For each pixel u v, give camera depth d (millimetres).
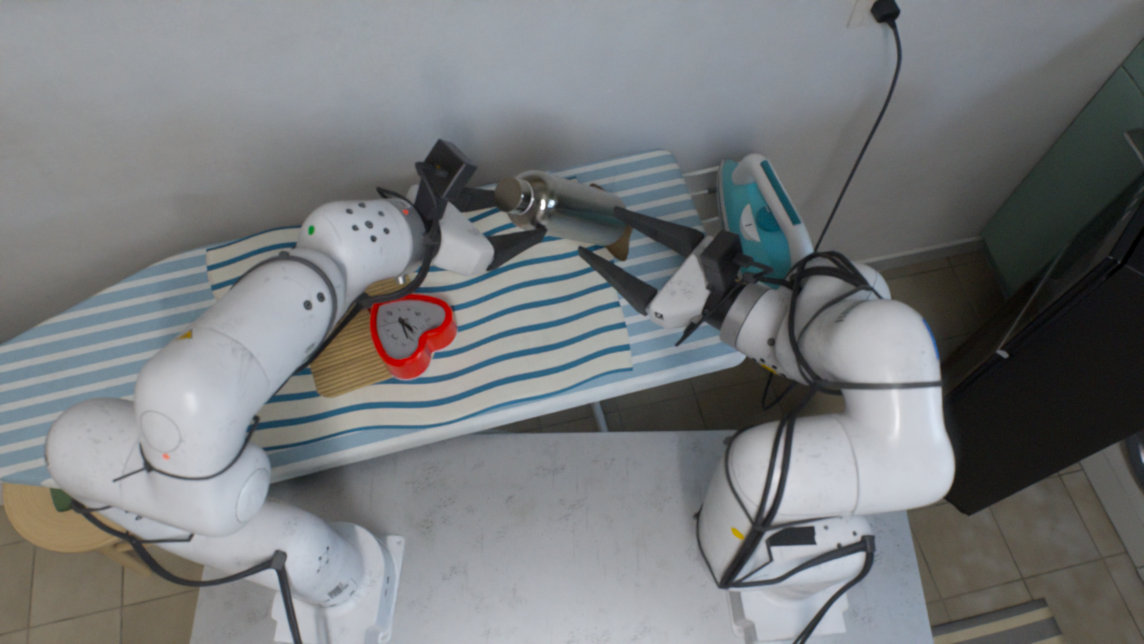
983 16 1341
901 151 1661
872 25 1298
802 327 698
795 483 579
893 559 1017
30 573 1795
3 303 1421
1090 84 1601
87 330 1097
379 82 1163
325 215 699
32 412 1043
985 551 1823
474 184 1429
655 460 1075
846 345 606
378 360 1073
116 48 1012
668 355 1082
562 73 1233
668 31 1205
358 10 1044
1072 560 1814
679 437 1090
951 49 1400
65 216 1261
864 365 595
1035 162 1837
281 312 602
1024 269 1951
